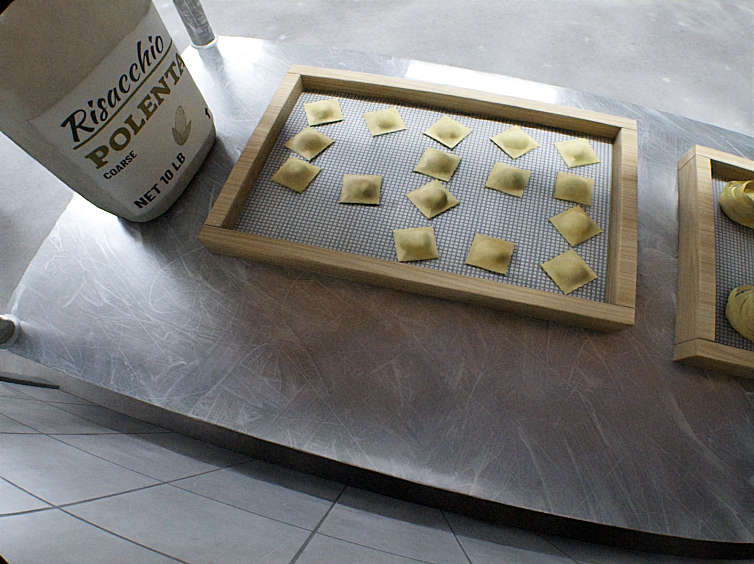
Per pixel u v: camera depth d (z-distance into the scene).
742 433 0.426
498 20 1.070
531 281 0.486
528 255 0.499
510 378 0.458
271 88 0.636
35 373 0.709
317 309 0.492
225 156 0.583
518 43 1.030
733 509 0.394
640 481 0.412
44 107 0.324
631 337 0.474
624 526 0.395
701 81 0.985
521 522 0.612
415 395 0.452
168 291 0.504
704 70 1.004
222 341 0.478
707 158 0.522
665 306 0.488
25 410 0.456
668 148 0.583
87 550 0.194
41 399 0.557
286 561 0.271
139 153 0.444
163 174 0.494
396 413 0.445
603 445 0.428
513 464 0.423
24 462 0.287
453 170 0.545
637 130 0.596
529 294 0.449
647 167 0.569
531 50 1.019
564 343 0.472
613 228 0.500
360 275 0.478
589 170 0.547
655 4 1.125
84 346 0.477
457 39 1.036
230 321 0.488
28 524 0.192
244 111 0.617
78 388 0.699
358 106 0.596
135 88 0.401
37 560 0.159
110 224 0.543
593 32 1.055
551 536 0.590
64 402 0.600
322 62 0.657
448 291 0.463
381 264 0.465
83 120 0.361
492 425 0.439
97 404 0.688
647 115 0.609
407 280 0.459
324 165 0.555
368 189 0.524
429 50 1.019
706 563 0.529
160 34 0.408
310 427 0.440
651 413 0.439
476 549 0.428
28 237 0.824
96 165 0.406
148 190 0.485
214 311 0.493
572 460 0.423
